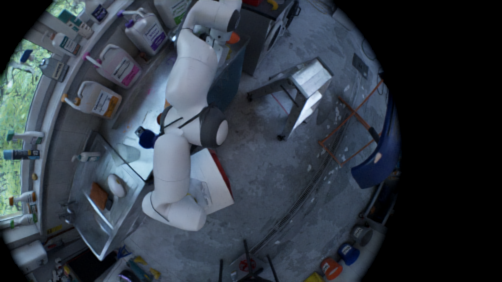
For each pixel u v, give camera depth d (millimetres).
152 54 678
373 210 818
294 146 1334
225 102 1297
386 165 399
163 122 366
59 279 1144
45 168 592
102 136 875
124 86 692
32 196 557
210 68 266
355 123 1062
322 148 1232
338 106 1138
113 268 2083
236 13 254
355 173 639
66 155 723
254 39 873
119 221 835
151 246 1799
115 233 852
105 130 851
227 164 1529
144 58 662
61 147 654
